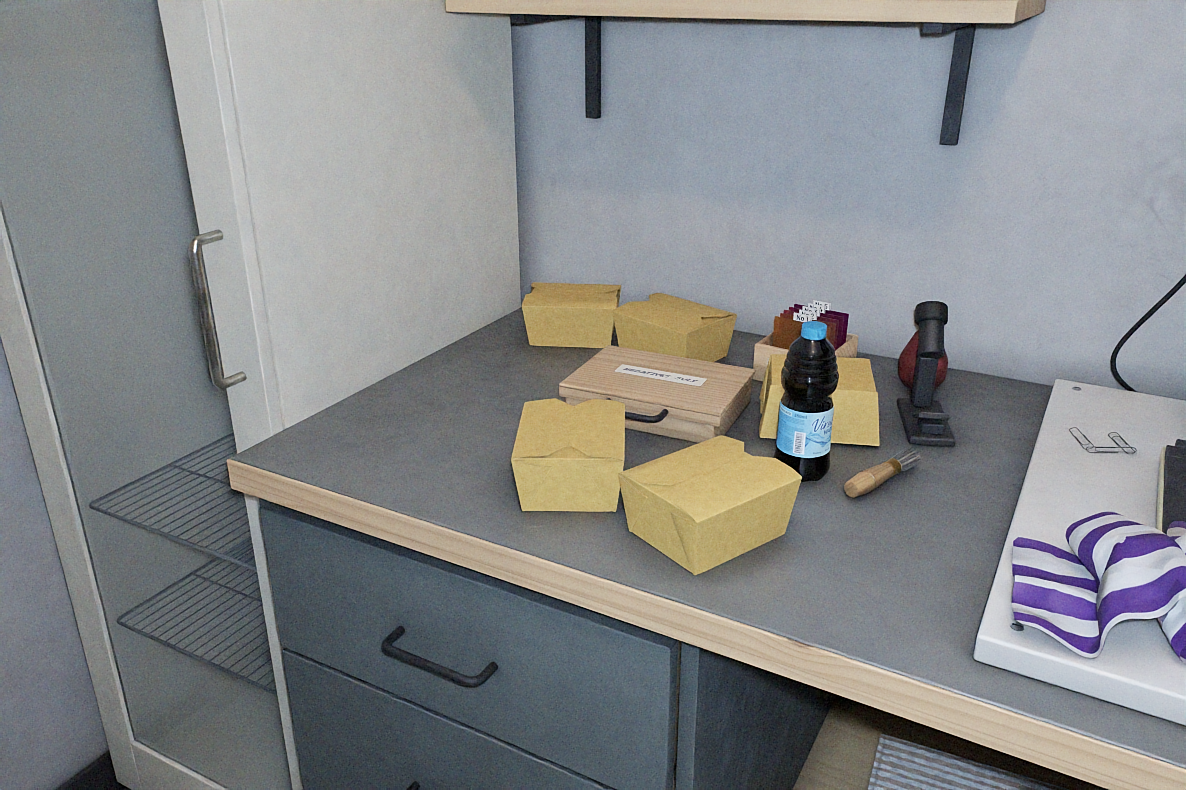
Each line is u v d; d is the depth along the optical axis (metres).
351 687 1.118
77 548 1.478
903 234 1.259
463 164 1.373
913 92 1.193
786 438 0.989
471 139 1.378
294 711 1.196
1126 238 1.137
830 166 1.275
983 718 0.708
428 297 1.361
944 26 0.976
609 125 1.411
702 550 0.836
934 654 0.753
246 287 1.080
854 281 1.313
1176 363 1.158
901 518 0.937
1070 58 1.101
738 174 1.340
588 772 0.967
